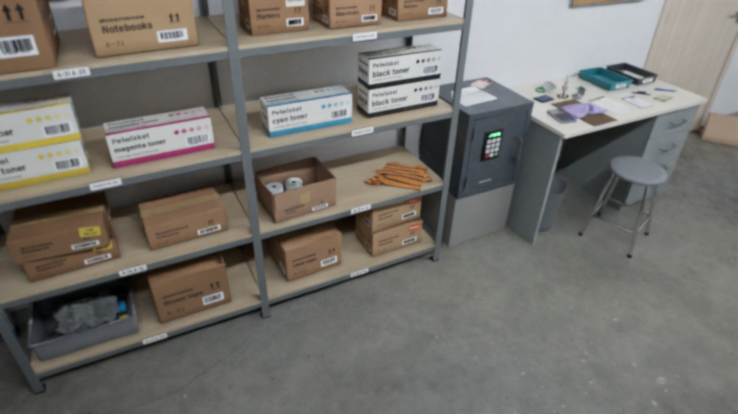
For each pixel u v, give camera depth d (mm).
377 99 2153
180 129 1821
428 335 2371
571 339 2372
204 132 1871
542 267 2796
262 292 2334
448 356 2272
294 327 2388
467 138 2513
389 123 2172
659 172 2755
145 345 2270
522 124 2650
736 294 2652
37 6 1388
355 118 2182
